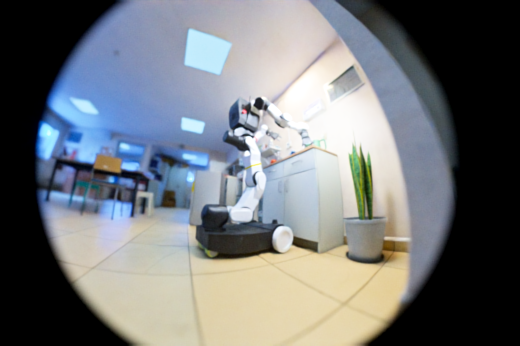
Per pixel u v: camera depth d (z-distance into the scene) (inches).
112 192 197.66
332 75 51.52
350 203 40.14
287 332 9.16
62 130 101.94
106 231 32.16
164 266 21.69
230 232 33.72
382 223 22.99
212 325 9.98
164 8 36.37
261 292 16.98
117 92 80.68
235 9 40.57
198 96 95.68
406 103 10.23
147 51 55.37
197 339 7.87
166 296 13.36
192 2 36.19
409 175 9.93
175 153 219.13
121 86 75.92
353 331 7.51
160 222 67.31
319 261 27.58
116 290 11.20
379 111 33.49
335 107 50.08
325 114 54.89
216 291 16.62
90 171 74.47
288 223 45.93
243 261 29.33
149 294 12.78
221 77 79.08
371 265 20.67
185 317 10.47
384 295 11.16
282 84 82.68
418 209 8.61
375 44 12.67
